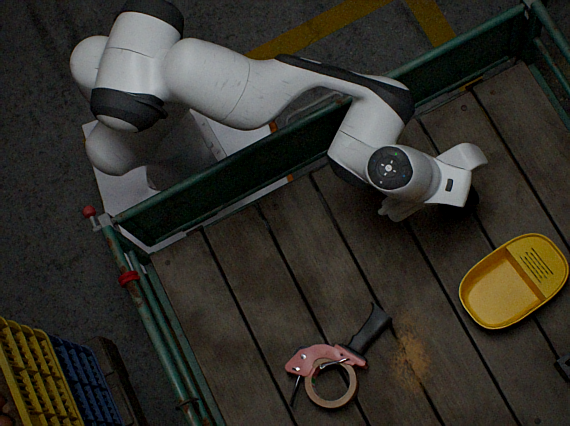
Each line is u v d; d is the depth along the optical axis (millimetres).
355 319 1914
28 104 2835
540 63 2617
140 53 1438
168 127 1790
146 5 1455
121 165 1770
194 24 2816
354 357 1832
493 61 1976
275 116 1476
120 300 2633
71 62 1535
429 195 1591
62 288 2668
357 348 1854
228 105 1432
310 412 1880
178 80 1404
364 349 1859
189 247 2007
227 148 2126
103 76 1443
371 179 1506
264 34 2772
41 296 2672
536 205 1915
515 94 1981
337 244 1959
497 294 1879
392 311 1905
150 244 1993
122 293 2637
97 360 2452
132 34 1443
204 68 1403
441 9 2704
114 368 2473
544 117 1958
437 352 1871
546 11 1773
